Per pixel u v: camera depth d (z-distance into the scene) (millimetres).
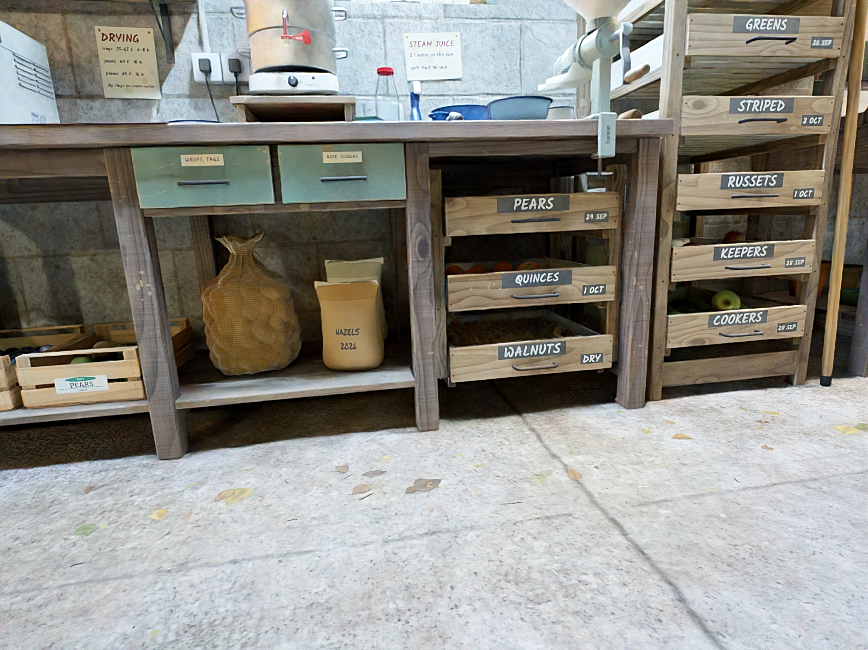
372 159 1155
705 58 1325
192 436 1369
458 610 732
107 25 1540
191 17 1573
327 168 1142
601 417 1386
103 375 1215
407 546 879
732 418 1346
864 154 1566
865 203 2131
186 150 1086
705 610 715
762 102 1333
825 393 1494
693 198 1359
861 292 1596
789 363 1544
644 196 1300
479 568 817
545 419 1388
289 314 1417
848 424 1283
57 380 1201
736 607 718
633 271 1343
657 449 1192
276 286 1375
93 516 1008
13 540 940
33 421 1173
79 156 1074
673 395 1525
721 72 1473
